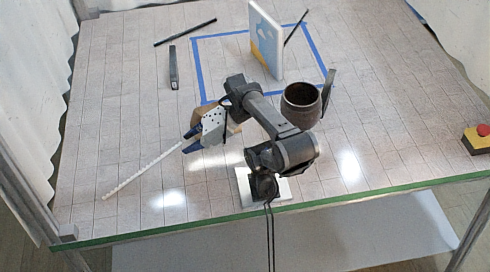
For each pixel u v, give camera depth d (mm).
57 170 2454
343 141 1438
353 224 1886
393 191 1333
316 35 1834
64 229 1216
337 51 1757
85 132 1513
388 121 1490
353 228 1873
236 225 1906
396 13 1918
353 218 1905
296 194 1307
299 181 1338
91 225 1264
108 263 2065
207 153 1427
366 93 1586
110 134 1502
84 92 1653
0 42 1166
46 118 1404
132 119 1546
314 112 1346
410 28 1840
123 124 1532
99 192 1341
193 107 1574
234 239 1861
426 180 1323
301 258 1791
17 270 2060
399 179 1328
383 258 1776
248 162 1223
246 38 1840
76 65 1765
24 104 1287
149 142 1470
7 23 1257
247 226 1900
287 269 1762
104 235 1240
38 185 1268
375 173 1346
